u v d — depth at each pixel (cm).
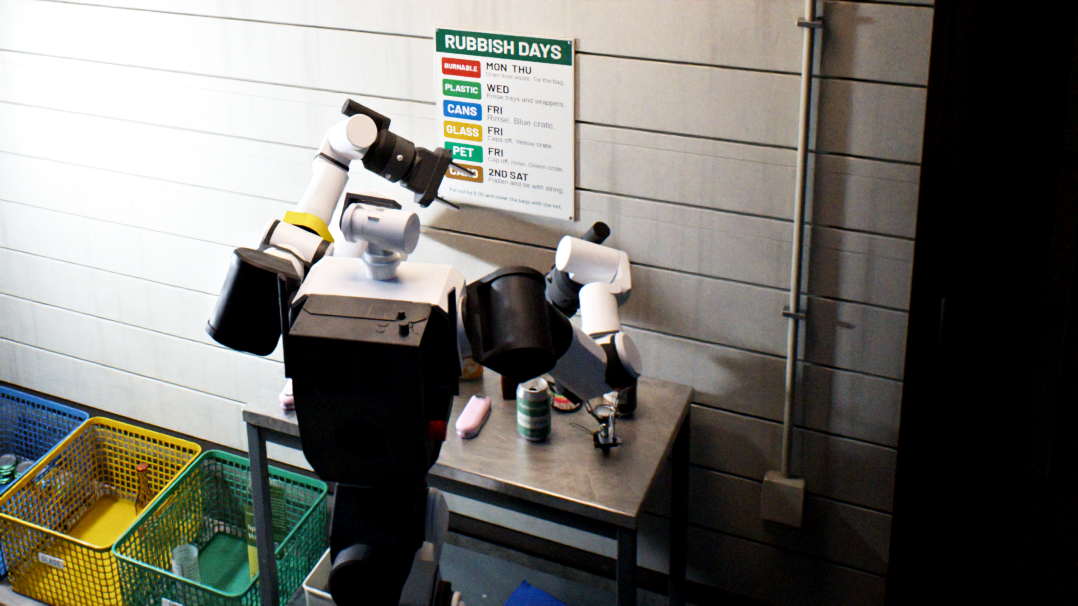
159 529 323.3
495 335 198.9
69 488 351.5
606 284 234.2
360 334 192.8
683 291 270.0
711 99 255.3
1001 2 225.9
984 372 245.4
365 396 193.7
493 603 296.4
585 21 263.8
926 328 246.0
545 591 298.8
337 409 196.5
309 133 306.1
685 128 259.7
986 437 248.7
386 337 191.5
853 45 239.1
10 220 366.4
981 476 251.3
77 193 350.1
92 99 337.6
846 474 263.7
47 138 349.8
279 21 301.3
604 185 272.1
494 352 196.6
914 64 234.7
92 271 355.8
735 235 260.9
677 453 274.8
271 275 211.4
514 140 279.0
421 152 254.9
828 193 249.2
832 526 268.5
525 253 286.3
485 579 303.9
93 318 361.0
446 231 295.2
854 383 257.4
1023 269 236.6
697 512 283.3
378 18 287.8
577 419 264.0
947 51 230.0
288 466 340.7
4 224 368.2
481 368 279.7
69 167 348.8
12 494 331.1
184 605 317.1
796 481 266.9
